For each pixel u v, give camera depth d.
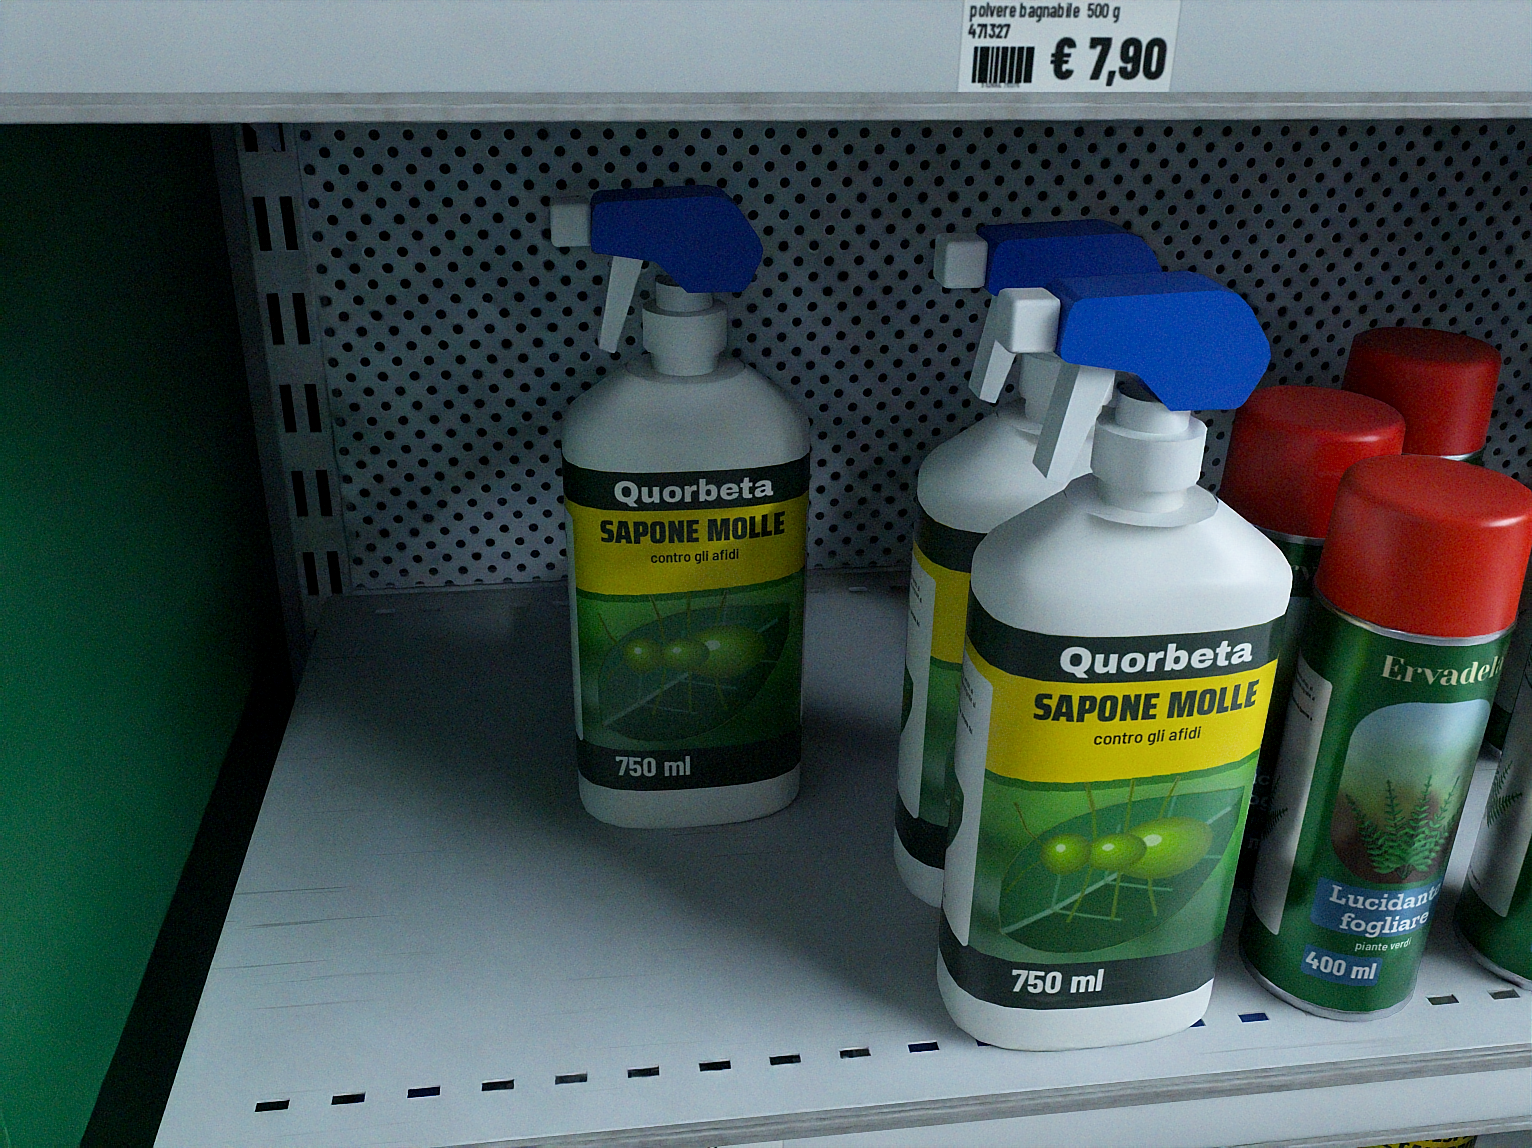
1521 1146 0.939
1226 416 0.854
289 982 0.529
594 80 0.322
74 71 0.306
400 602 0.816
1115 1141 0.499
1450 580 0.442
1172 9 0.332
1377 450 0.508
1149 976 0.489
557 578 0.840
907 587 0.870
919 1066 0.496
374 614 0.802
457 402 0.785
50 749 0.479
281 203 0.761
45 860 0.470
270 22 0.308
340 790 0.643
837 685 0.737
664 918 0.566
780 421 0.550
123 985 0.541
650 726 0.593
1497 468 0.896
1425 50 0.345
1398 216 0.813
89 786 0.514
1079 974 0.484
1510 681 0.669
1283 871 0.513
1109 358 0.406
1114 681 0.433
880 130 0.752
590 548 0.561
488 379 0.782
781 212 0.798
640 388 0.543
